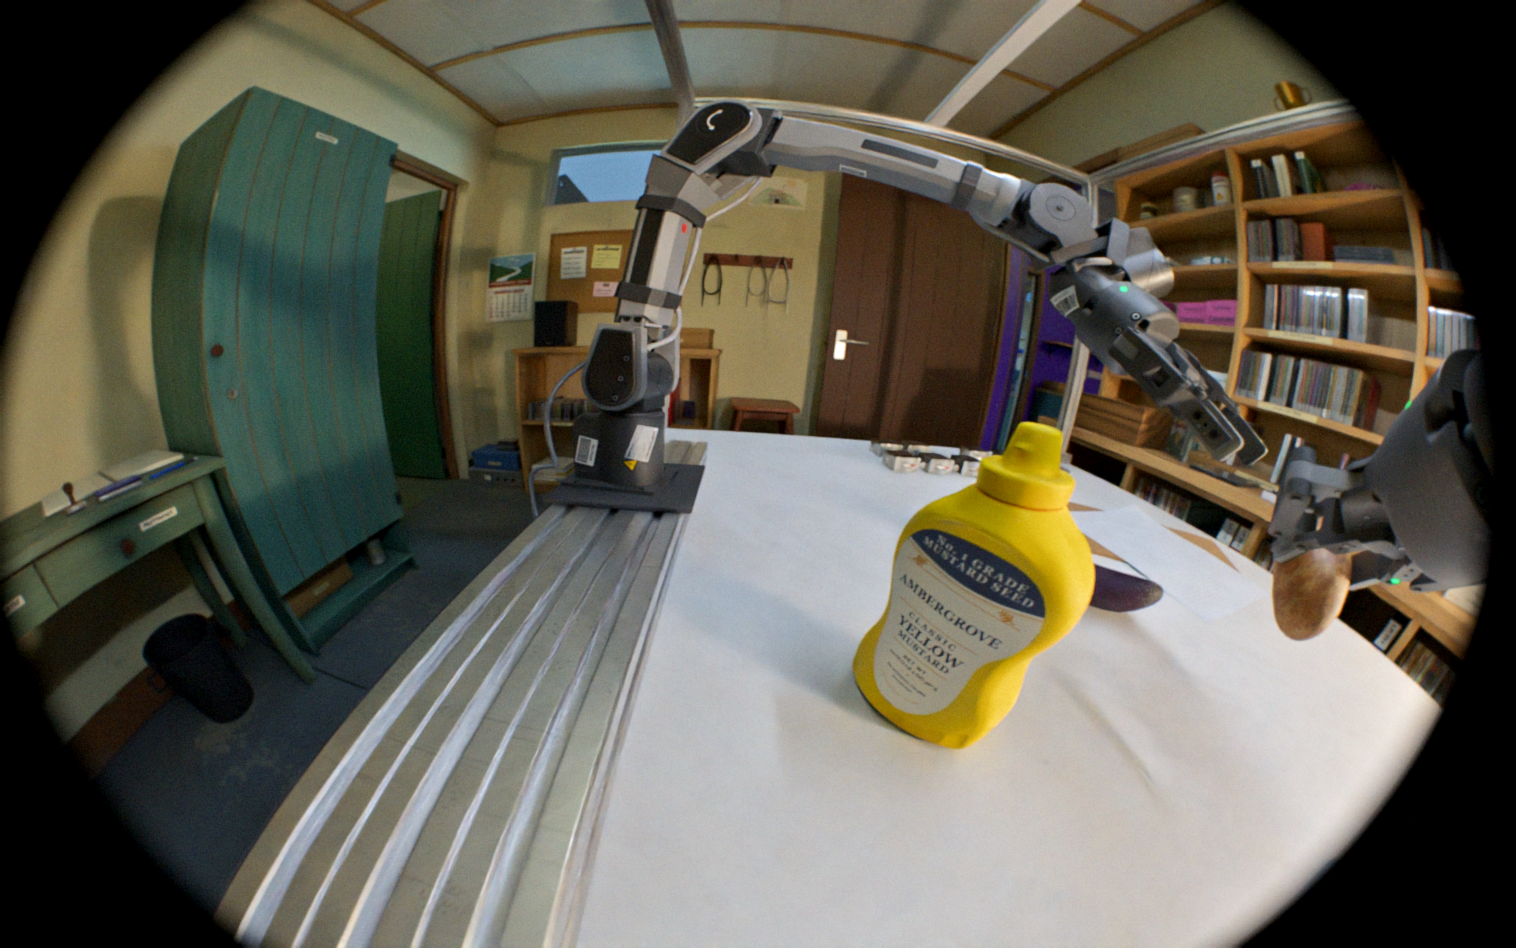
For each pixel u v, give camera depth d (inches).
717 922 3.03
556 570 10.35
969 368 75.82
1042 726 6.80
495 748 4.81
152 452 15.85
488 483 85.83
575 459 16.02
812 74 46.06
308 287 25.63
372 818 2.76
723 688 8.55
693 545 15.32
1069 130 36.16
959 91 16.41
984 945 1.98
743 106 9.03
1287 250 11.45
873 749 6.80
